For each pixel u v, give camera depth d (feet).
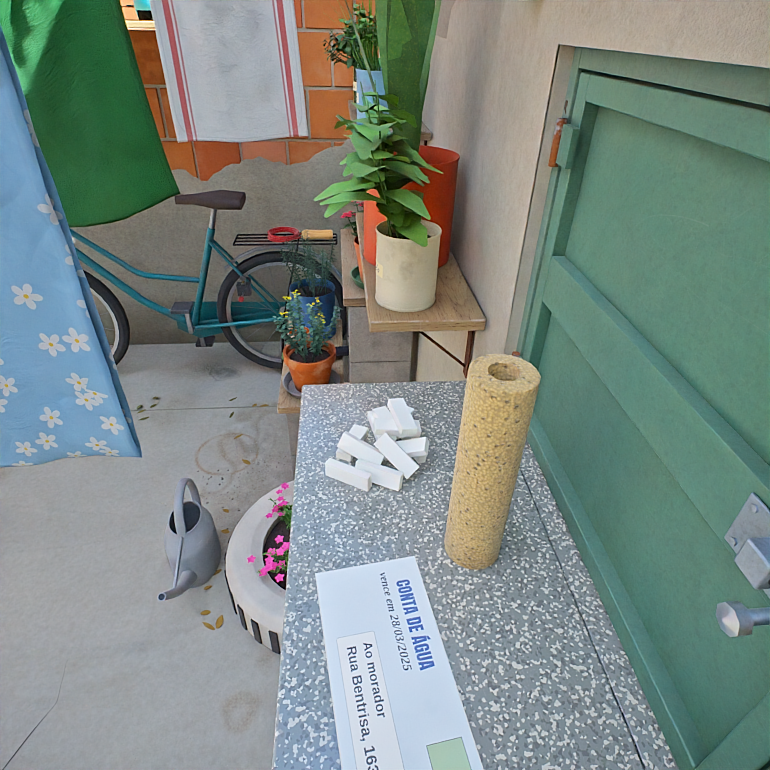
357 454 2.229
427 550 1.905
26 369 2.579
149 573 5.322
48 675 4.473
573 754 1.378
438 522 2.012
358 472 2.126
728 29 1.014
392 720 1.433
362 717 1.438
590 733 1.420
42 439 2.842
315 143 7.424
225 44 4.793
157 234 7.954
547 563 1.869
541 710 1.466
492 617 1.695
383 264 2.653
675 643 1.431
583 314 1.812
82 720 4.193
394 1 2.305
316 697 1.482
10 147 2.007
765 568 0.972
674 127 1.288
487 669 1.557
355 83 4.678
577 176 1.894
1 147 2.005
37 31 3.214
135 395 7.807
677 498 1.407
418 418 2.536
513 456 1.542
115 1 3.146
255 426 7.275
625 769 1.352
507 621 1.684
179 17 4.709
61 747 4.033
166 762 3.973
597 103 1.663
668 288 1.420
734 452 1.129
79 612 4.959
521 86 2.152
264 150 7.423
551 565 1.863
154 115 7.046
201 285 7.391
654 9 1.242
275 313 7.968
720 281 1.224
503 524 1.747
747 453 1.126
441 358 4.025
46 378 2.620
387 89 2.746
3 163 2.034
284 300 8.757
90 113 3.460
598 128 1.772
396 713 1.448
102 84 3.360
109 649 4.675
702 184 1.275
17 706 4.264
